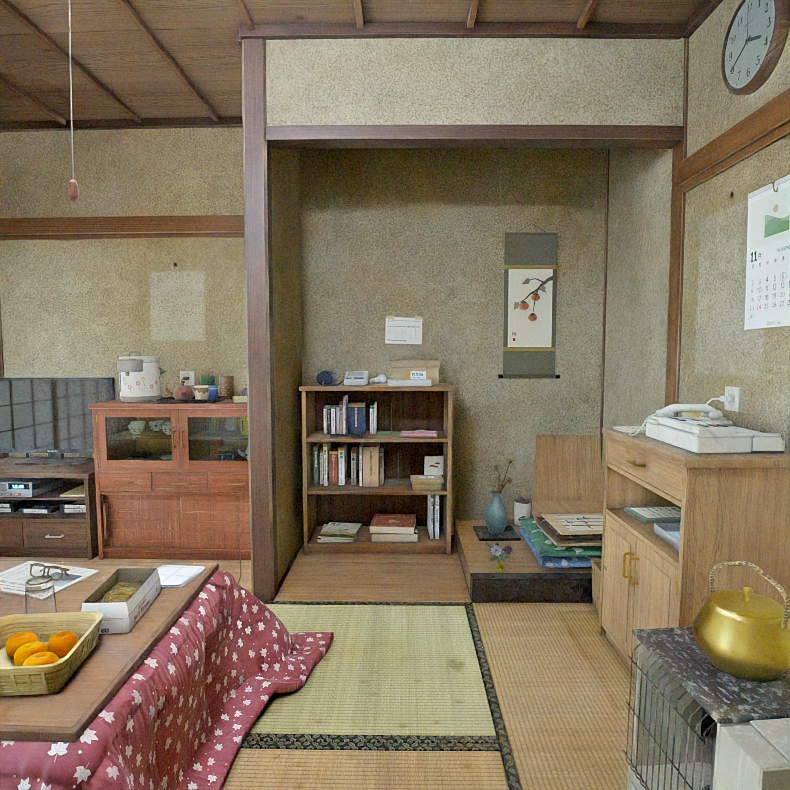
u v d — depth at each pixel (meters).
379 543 2.958
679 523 1.777
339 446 3.095
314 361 3.218
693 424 1.577
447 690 1.765
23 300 3.213
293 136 2.251
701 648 1.094
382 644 2.049
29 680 1.039
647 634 1.218
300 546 3.106
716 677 1.050
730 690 1.008
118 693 1.100
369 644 2.049
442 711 1.659
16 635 1.177
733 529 1.476
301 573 2.702
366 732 1.565
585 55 2.226
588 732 1.560
